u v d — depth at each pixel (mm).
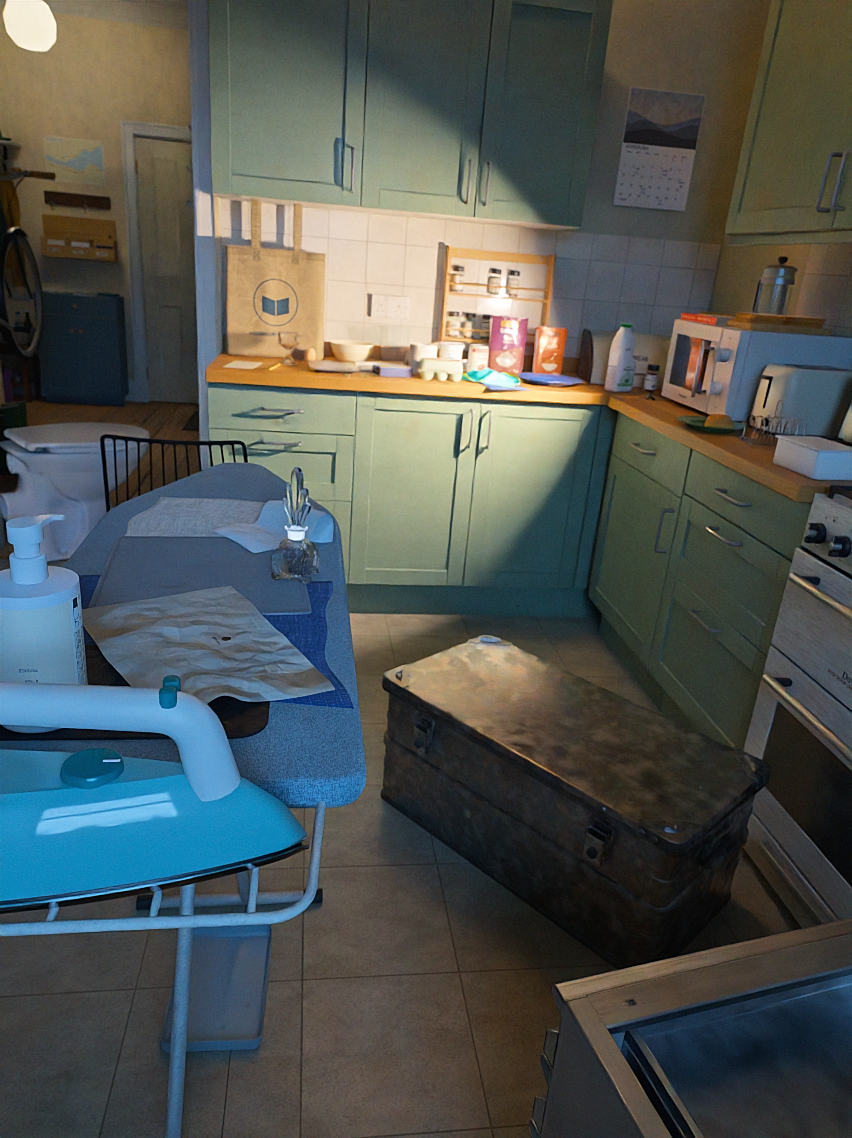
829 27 2193
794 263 2845
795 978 875
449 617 3206
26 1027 1427
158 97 6166
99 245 6460
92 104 6130
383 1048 1438
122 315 6587
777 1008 942
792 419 2242
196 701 572
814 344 2380
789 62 2369
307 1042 1437
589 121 2814
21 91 6047
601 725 1842
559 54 2735
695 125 3154
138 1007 1478
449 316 3296
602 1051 774
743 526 2034
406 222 3147
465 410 2864
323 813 677
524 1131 1322
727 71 3107
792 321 2402
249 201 3035
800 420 2245
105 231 6437
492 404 2869
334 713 788
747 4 3034
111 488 3485
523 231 3214
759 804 1901
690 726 2429
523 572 3132
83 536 3485
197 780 578
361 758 725
